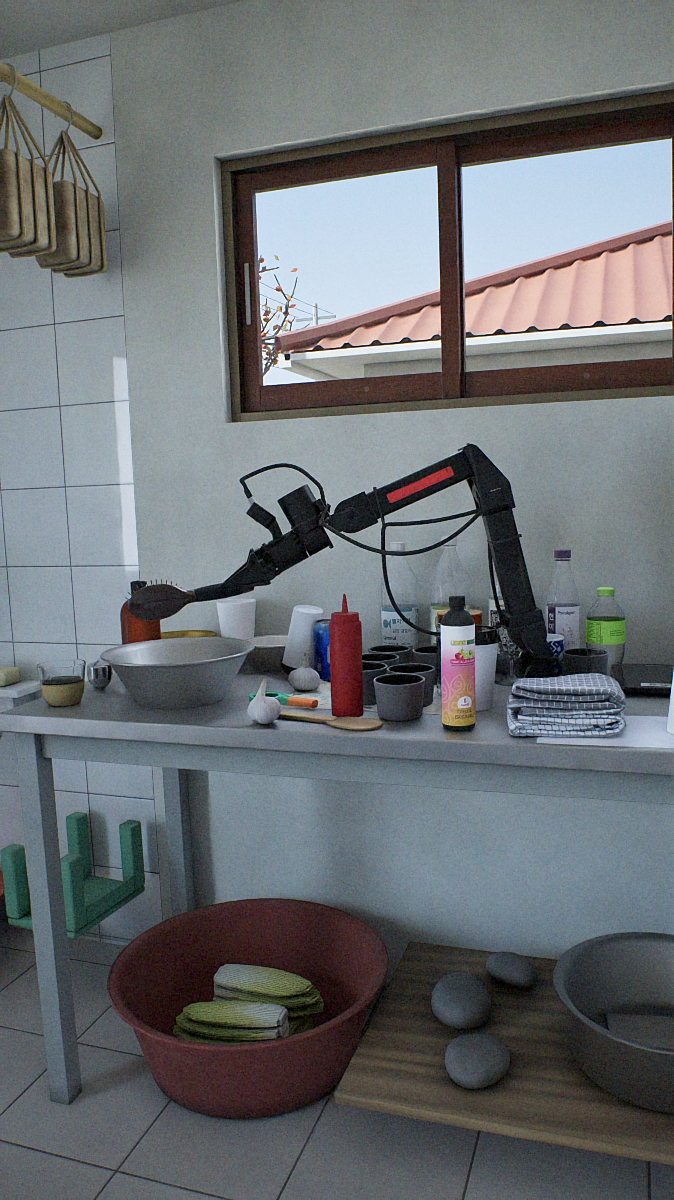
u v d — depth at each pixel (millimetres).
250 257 1988
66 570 2184
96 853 2272
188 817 2126
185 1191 1443
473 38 1715
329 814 2043
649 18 1611
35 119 2046
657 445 1711
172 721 1467
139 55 1942
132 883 2131
